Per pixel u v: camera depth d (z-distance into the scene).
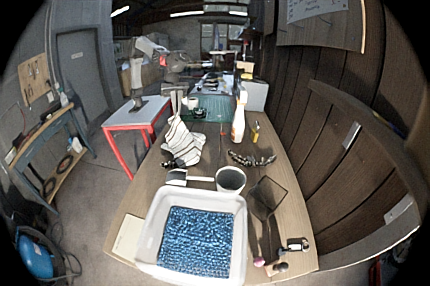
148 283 0.519
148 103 0.808
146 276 0.561
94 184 1.114
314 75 0.316
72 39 0.765
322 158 0.301
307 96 0.374
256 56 1.056
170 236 0.251
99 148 1.606
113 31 3.414
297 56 0.395
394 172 0.068
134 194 0.347
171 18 5.032
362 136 0.158
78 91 1.350
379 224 0.071
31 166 0.508
